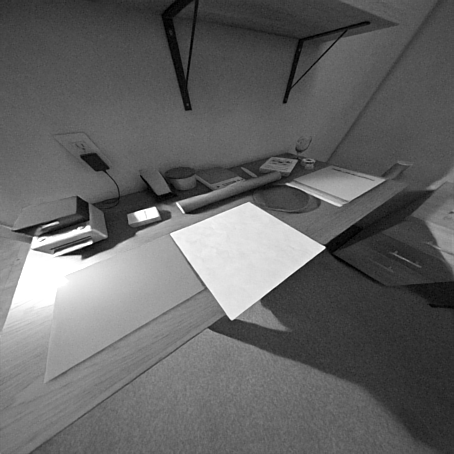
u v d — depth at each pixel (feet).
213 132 1.782
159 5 0.861
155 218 1.381
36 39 0.814
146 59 1.072
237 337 2.686
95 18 0.855
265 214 1.451
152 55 1.072
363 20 1.125
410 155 3.022
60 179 1.358
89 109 1.116
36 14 0.765
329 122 2.880
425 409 2.037
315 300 3.130
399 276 2.771
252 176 2.106
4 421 0.553
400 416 1.998
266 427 1.957
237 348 2.570
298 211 1.478
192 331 0.749
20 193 1.287
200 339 2.676
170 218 1.441
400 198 3.553
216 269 1.007
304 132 2.714
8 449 0.508
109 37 0.925
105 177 1.544
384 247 2.667
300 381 2.261
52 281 0.972
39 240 1.013
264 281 0.937
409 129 2.836
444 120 2.494
